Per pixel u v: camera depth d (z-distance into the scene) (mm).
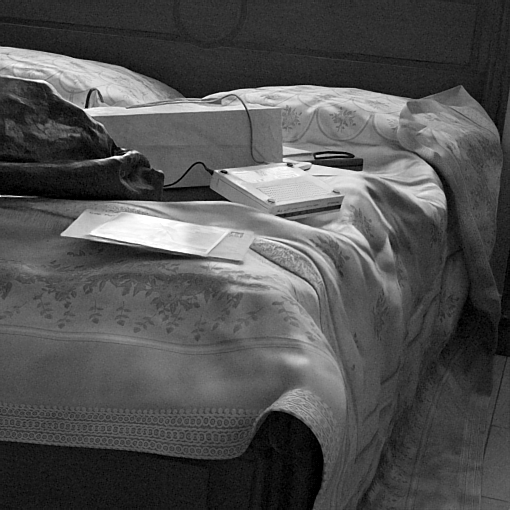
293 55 3145
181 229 1334
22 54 2981
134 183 1482
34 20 3370
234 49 3193
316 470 1134
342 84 3113
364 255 1580
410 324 2011
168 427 1087
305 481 1125
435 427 2292
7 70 2877
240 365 1097
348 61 3101
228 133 1787
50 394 1142
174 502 1189
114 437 1110
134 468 1195
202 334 1157
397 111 2602
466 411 2418
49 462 1226
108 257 1289
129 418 1110
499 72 2970
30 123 1418
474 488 1996
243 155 1801
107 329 1171
